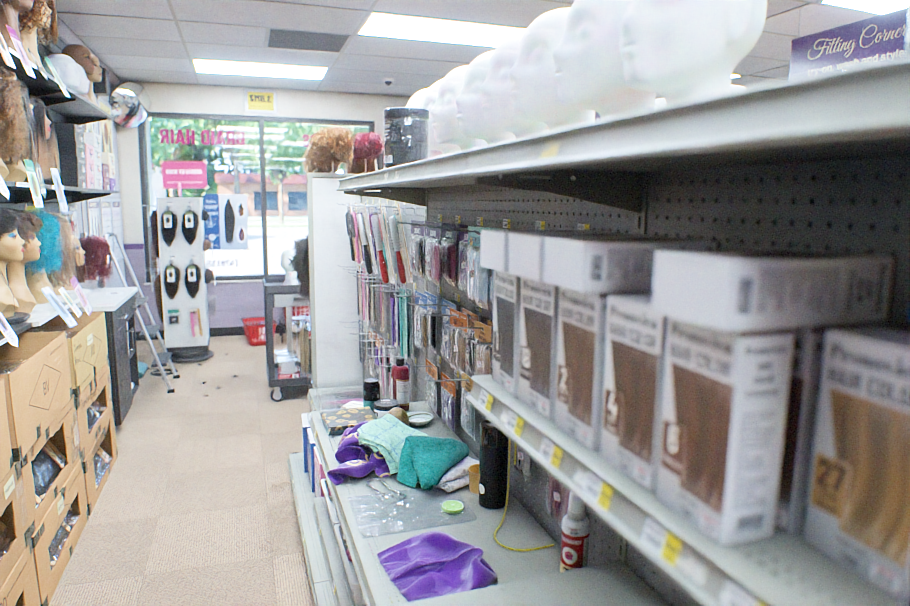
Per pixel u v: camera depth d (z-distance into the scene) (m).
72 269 3.375
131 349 4.174
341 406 2.635
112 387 3.805
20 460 2.034
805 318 0.452
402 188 2.081
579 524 1.060
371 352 2.905
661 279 0.496
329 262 3.252
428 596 1.099
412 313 2.357
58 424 2.516
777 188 0.726
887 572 0.398
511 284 0.820
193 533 2.777
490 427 1.402
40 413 2.272
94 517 2.891
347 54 5.198
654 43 0.763
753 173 0.760
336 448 1.780
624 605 0.942
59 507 2.441
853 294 0.464
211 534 2.773
